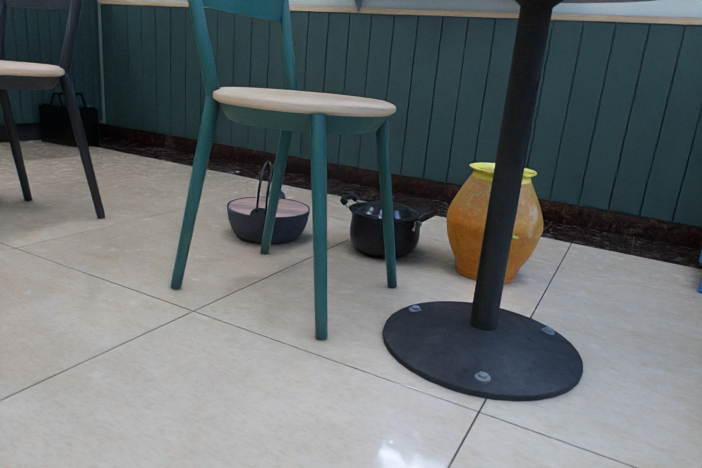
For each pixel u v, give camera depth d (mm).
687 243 2047
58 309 1117
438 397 928
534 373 989
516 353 1034
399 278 1459
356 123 1076
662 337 1240
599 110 2089
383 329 1134
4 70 1364
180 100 3068
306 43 2619
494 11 2188
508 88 975
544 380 976
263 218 1577
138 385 885
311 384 931
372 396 912
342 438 801
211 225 1780
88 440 750
